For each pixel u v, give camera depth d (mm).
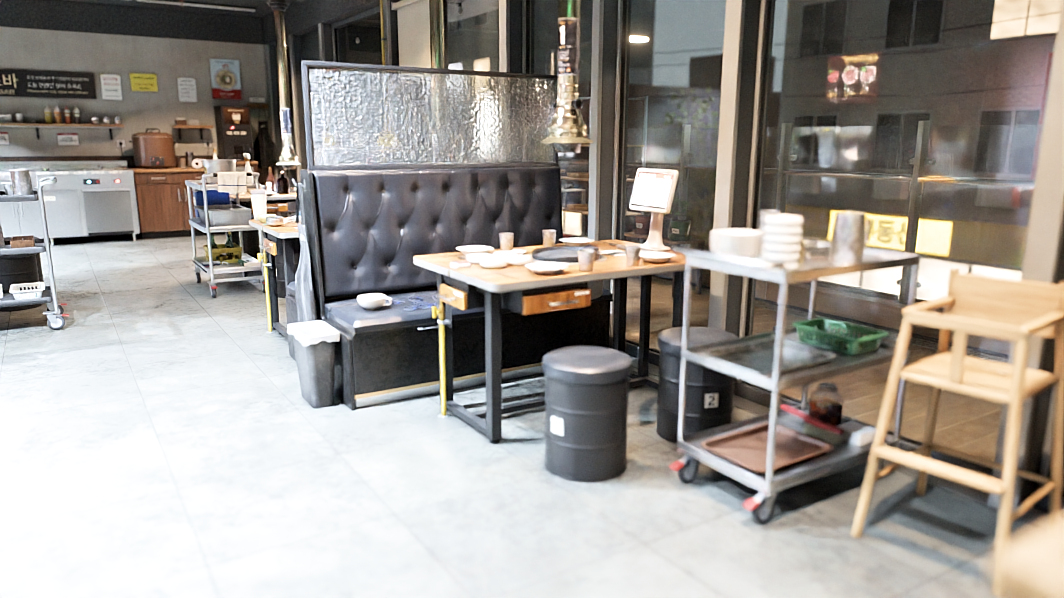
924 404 3733
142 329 5082
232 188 5901
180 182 9499
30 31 8904
